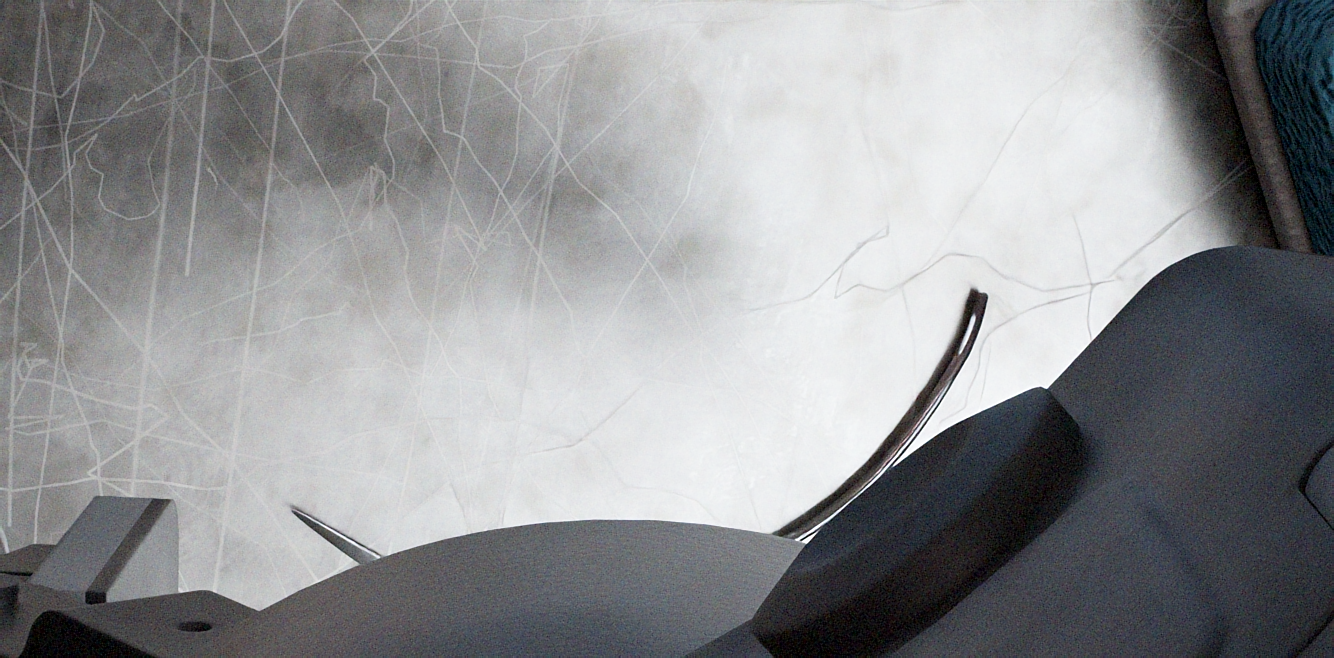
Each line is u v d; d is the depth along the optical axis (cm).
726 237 33.3
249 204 31.9
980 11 33.1
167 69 31.3
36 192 31.4
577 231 32.9
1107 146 34.0
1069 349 34.7
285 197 32.0
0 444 32.1
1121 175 34.1
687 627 14.0
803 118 33.1
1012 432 9.7
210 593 22.3
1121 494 8.7
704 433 33.9
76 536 26.2
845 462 34.5
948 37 33.1
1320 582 6.8
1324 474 7.4
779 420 34.1
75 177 31.4
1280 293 9.4
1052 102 33.7
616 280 33.1
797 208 33.4
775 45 32.7
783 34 32.7
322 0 31.4
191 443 32.6
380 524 33.4
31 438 32.2
